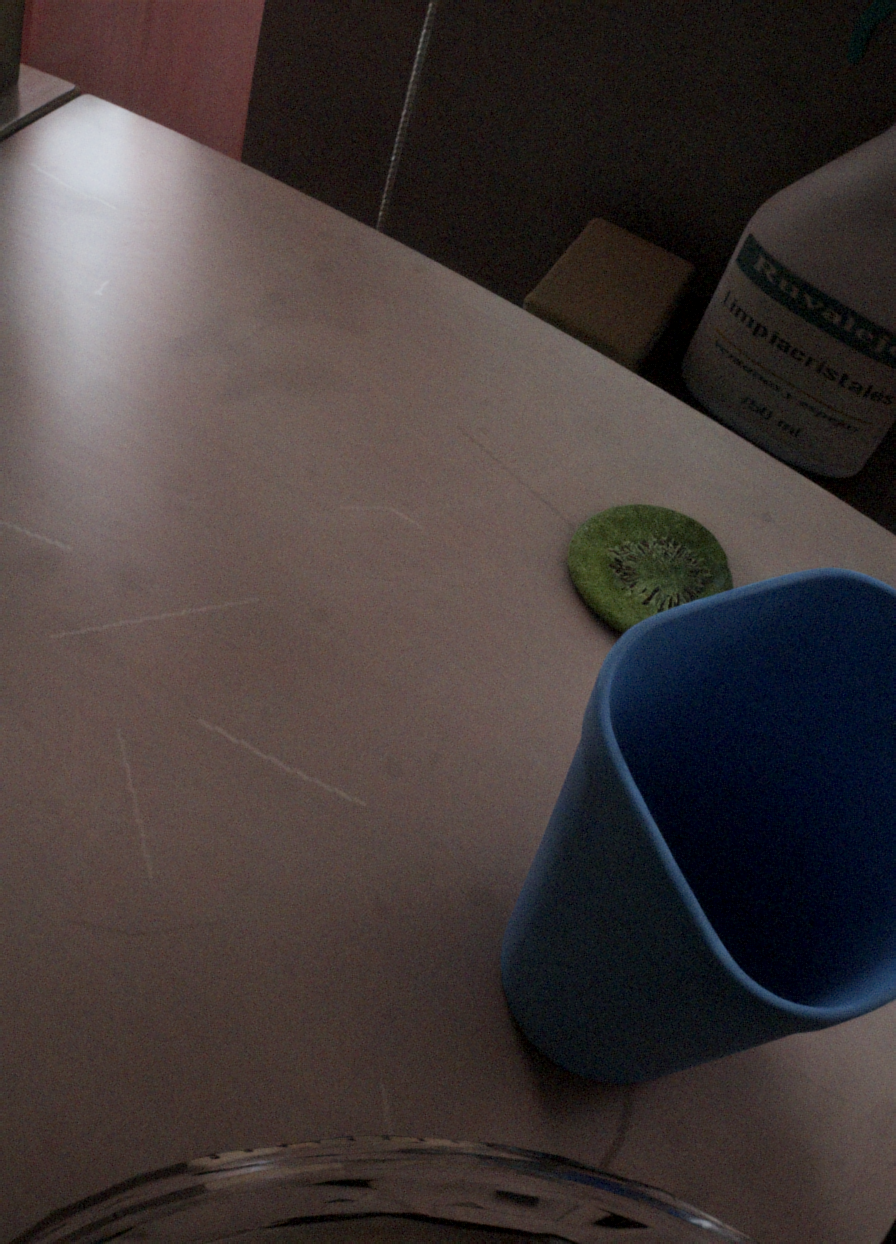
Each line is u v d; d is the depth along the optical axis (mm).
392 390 314
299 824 238
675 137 555
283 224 346
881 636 178
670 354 579
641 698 178
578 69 555
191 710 247
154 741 241
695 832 227
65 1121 190
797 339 497
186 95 467
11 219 325
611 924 161
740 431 551
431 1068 214
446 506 295
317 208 354
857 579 173
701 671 181
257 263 333
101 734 239
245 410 299
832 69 480
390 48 602
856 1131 220
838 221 455
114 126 362
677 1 497
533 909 193
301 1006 216
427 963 227
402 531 287
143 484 278
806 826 205
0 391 285
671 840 231
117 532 269
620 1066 192
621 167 585
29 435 279
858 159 438
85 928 214
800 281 477
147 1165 189
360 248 346
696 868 234
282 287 329
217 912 223
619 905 156
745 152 540
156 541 270
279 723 250
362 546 282
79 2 424
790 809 208
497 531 294
